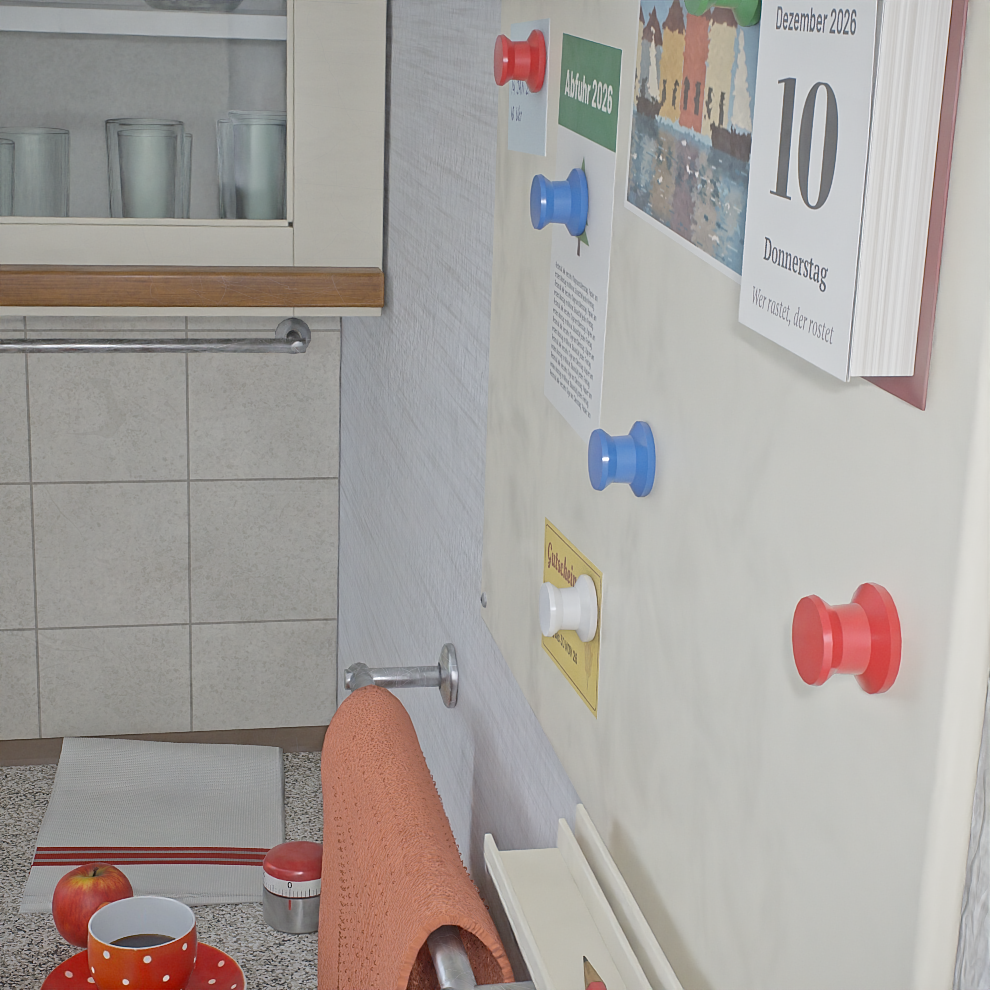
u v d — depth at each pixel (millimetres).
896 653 433
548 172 797
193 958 1346
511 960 975
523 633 869
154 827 1654
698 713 595
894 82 398
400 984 813
